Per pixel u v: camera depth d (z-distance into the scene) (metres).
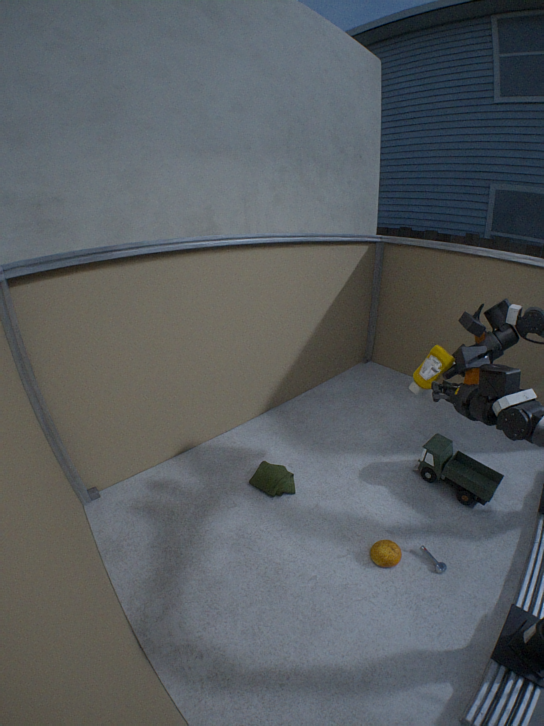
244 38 0.642
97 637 0.249
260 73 0.729
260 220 0.945
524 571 0.492
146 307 0.717
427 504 0.737
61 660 0.144
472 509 0.700
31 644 0.123
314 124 0.947
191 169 0.724
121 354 0.706
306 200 1.053
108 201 0.610
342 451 0.962
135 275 0.669
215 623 0.464
